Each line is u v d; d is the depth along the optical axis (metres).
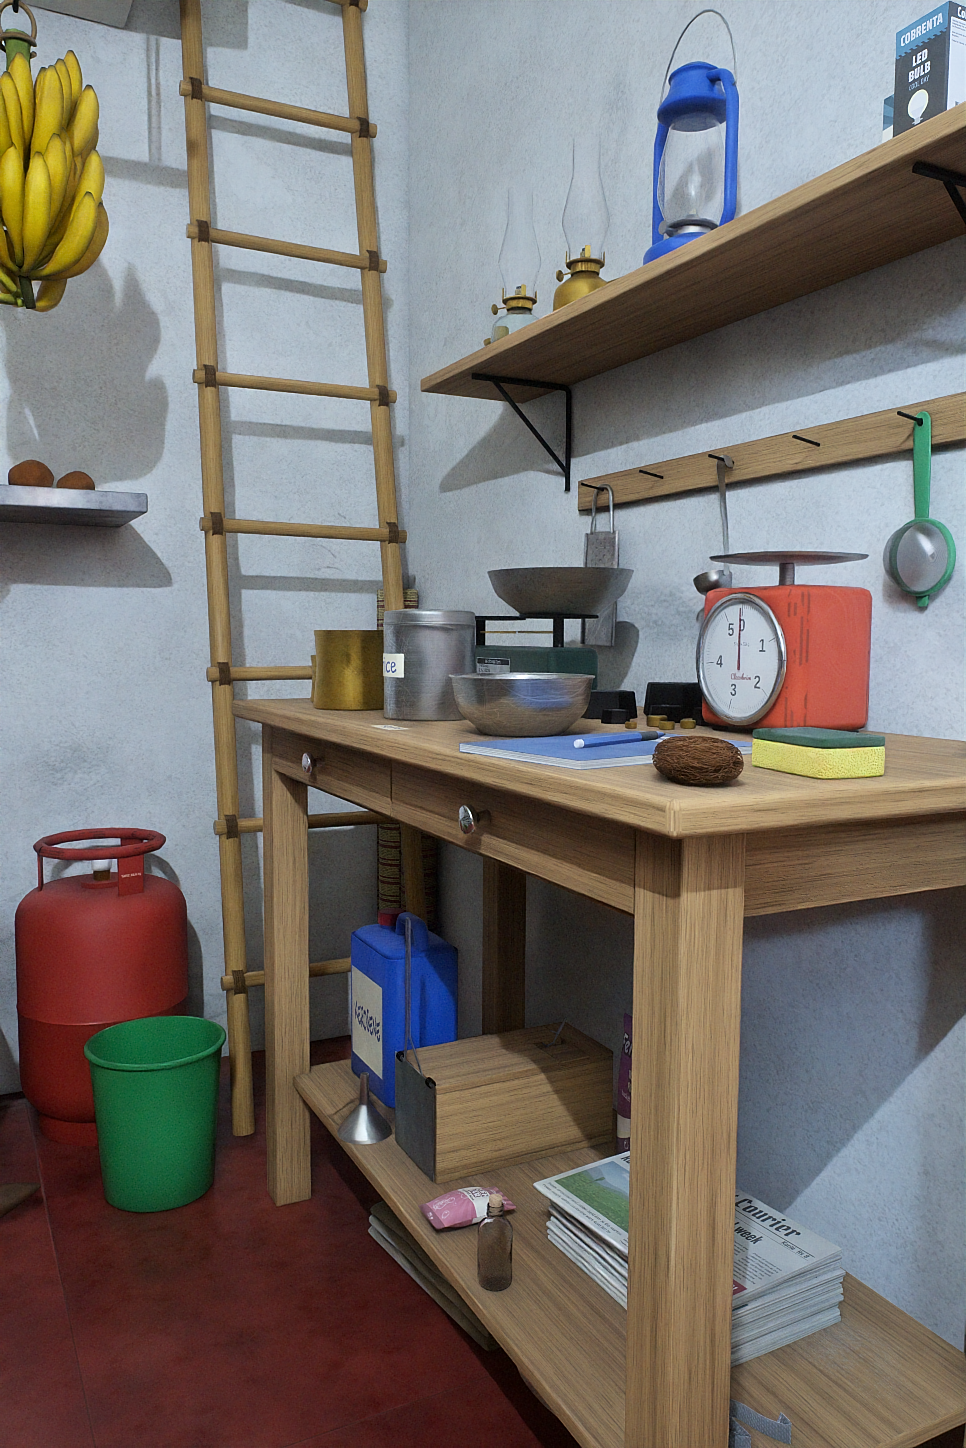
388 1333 1.470
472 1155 1.456
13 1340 1.450
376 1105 1.675
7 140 1.453
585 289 1.549
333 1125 1.608
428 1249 1.299
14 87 1.455
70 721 2.220
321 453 2.415
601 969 1.838
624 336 1.550
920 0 1.191
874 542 1.276
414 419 2.455
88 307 2.171
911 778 0.845
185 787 2.338
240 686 2.374
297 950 1.769
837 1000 1.355
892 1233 1.289
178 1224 1.737
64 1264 1.625
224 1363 1.407
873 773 0.848
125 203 2.186
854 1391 1.047
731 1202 0.829
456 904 2.346
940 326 1.183
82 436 2.185
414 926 1.676
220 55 2.246
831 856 0.874
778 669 1.134
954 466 1.173
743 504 1.478
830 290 1.324
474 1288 1.208
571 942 1.923
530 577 1.472
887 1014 1.284
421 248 2.389
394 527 2.225
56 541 2.179
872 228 1.134
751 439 1.459
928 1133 1.236
